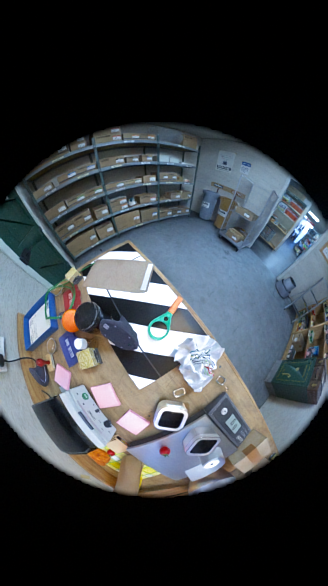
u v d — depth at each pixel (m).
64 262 1.225
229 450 0.107
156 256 1.595
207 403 0.235
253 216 0.939
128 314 0.333
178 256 1.598
